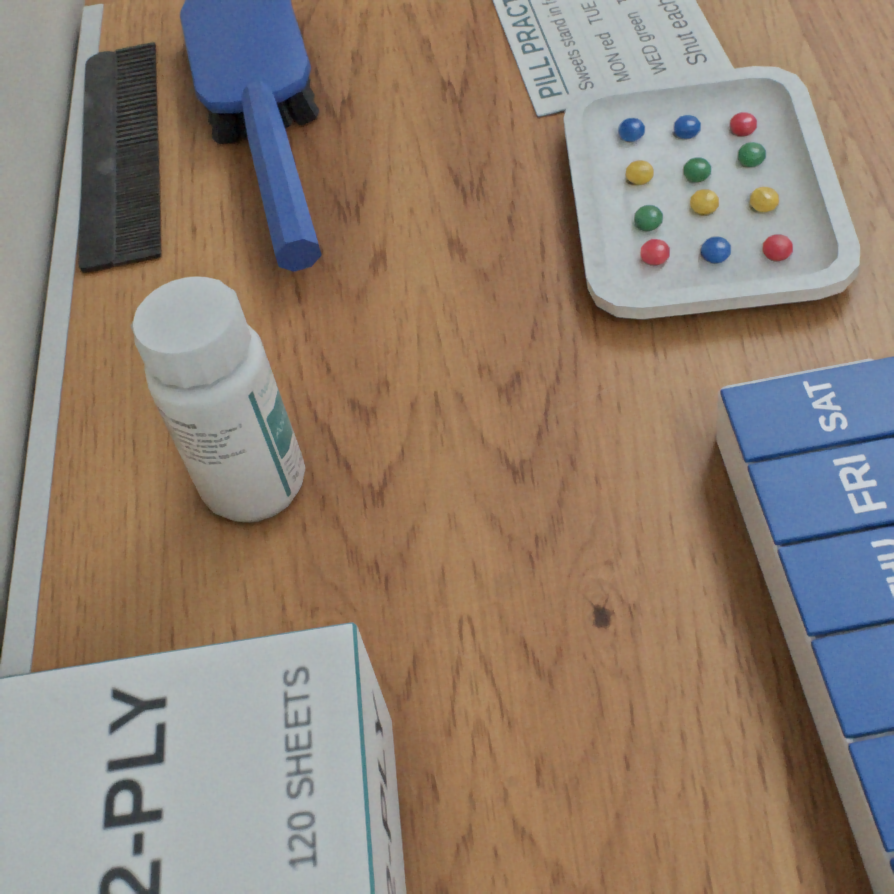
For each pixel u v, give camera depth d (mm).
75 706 391
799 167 586
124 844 362
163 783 372
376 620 477
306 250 577
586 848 415
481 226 600
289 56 655
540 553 486
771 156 598
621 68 656
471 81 668
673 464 503
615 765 431
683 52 657
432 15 708
